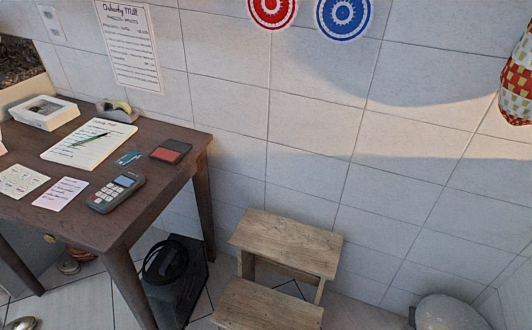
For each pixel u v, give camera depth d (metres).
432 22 0.724
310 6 0.797
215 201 1.435
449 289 1.237
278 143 1.102
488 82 0.757
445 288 1.241
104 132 1.124
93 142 1.075
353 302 1.496
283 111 1.015
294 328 1.152
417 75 0.804
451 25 0.715
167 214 1.654
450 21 0.711
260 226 1.197
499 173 0.883
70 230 0.808
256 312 1.192
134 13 0.986
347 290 1.488
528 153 0.823
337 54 0.845
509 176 0.878
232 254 1.663
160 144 1.106
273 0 0.794
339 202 1.167
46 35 1.187
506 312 1.058
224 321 1.161
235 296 1.237
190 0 0.901
